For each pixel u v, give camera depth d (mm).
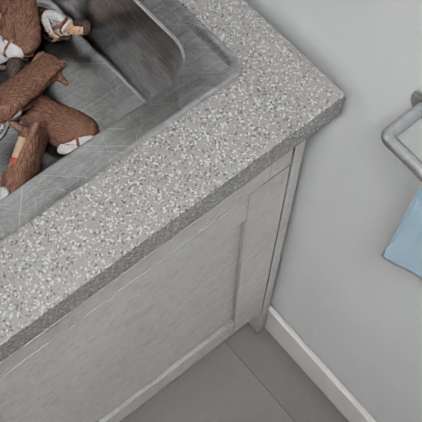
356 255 1164
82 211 831
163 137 870
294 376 1682
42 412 1169
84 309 961
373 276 1159
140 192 841
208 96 891
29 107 1018
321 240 1236
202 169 853
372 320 1257
